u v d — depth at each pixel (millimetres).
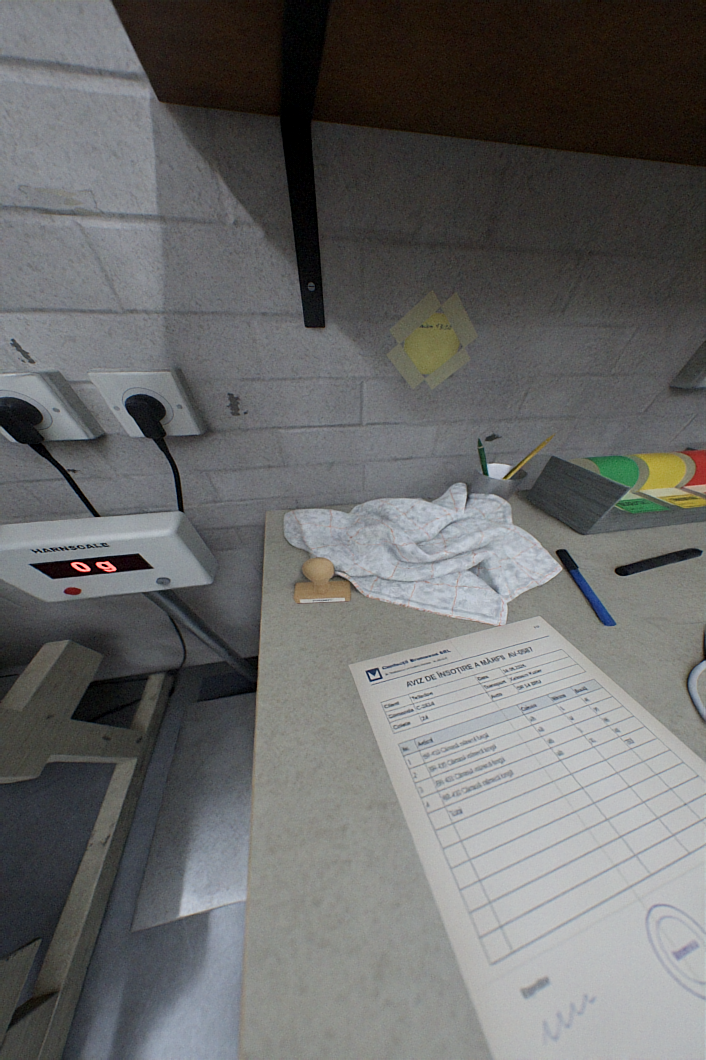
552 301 357
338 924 142
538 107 214
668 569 365
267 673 249
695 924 142
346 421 433
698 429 575
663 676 248
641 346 421
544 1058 115
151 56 177
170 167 235
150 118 217
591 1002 125
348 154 245
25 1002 486
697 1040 118
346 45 170
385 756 199
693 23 158
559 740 207
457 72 187
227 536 580
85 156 225
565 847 163
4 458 389
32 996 497
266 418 408
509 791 183
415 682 242
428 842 164
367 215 274
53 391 315
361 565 327
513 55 176
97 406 360
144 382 317
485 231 297
